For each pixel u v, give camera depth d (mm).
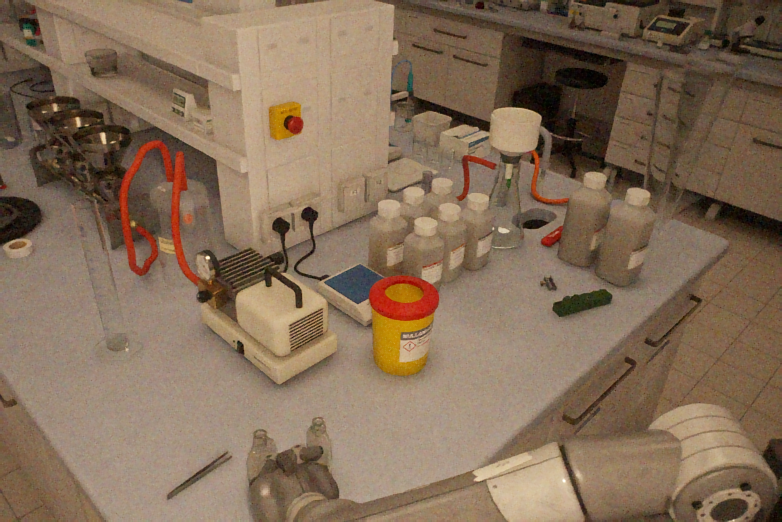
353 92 1616
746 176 3568
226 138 1497
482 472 666
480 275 1604
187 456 1092
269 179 1535
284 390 1235
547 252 1712
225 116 1465
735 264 3432
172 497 1022
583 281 1600
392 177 2039
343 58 1551
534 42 4291
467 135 2206
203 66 1417
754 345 2850
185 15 1804
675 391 2579
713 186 3715
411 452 1119
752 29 3381
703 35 4039
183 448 1106
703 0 4028
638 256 1550
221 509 1007
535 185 2002
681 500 612
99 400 1194
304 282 1547
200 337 1358
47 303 1437
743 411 2499
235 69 1368
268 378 1261
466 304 1497
